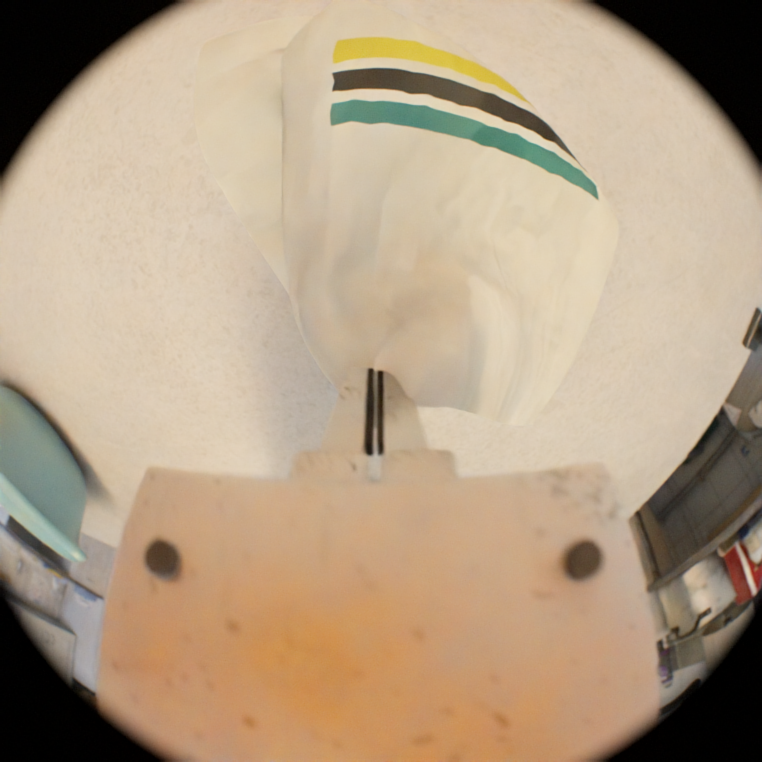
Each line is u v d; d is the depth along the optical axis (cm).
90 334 17.2
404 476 6.2
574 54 7.3
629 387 23.5
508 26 6.9
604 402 24.5
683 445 32.6
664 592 57.3
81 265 13.6
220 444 25.4
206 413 23.0
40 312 14.7
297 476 6.2
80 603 120.3
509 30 7.1
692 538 84.6
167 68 6.9
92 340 17.5
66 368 18.8
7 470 12.8
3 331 14.3
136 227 13.2
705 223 12.6
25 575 77.8
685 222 13.1
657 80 6.2
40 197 8.7
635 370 22.2
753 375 41.2
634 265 16.1
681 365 22.1
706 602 37.8
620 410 25.4
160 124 9.4
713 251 14.0
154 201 12.4
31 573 86.2
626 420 26.5
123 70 5.6
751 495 53.1
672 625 46.2
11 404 16.4
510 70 9.0
